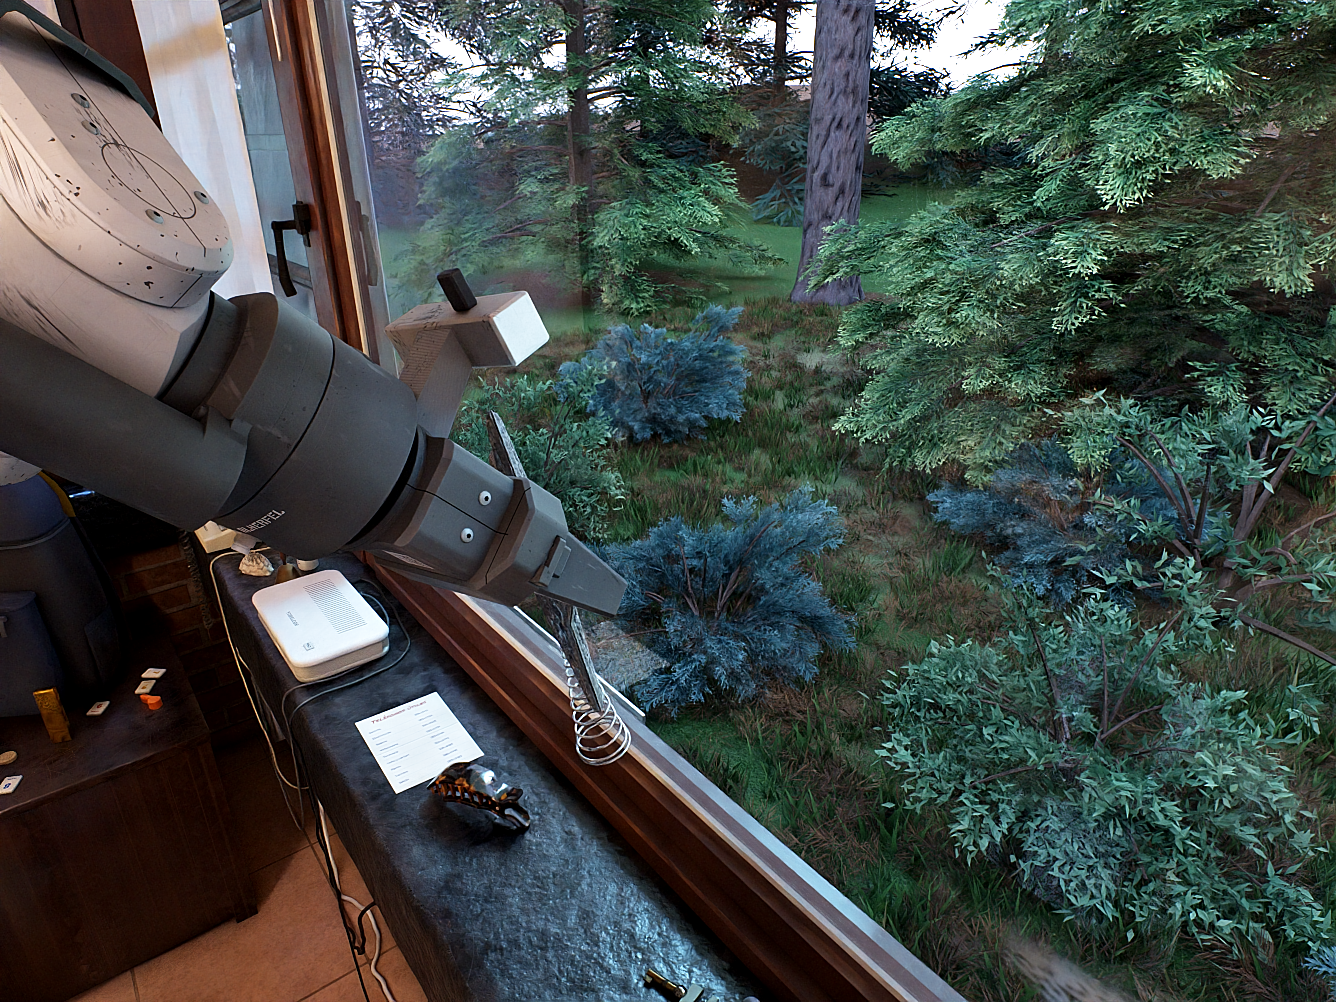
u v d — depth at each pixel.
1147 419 2.772
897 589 3.044
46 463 0.246
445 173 9.848
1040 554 2.980
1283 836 1.965
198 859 1.552
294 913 1.664
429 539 0.346
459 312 0.380
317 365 0.310
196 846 1.542
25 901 1.388
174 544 1.898
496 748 0.987
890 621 2.782
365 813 0.899
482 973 0.723
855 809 1.987
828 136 7.561
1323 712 2.276
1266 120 3.165
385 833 0.870
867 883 1.863
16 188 0.239
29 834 1.360
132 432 0.253
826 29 7.260
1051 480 2.950
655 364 4.265
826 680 2.543
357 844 0.963
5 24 0.257
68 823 1.392
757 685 2.509
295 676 1.115
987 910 1.796
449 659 1.156
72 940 1.456
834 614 2.890
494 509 0.368
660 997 0.700
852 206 7.821
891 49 19.250
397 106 14.860
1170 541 2.599
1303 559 2.421
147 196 0.259
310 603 1.224
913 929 1.727
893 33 15.901
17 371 0.232
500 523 0.371
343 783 0.946
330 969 1.551
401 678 1.118
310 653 1.105
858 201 7.886
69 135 0.246
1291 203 3.202
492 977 0.720
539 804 0.904
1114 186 3.116
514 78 7.640
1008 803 2.076
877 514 3.493
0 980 1.403
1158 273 3.230
